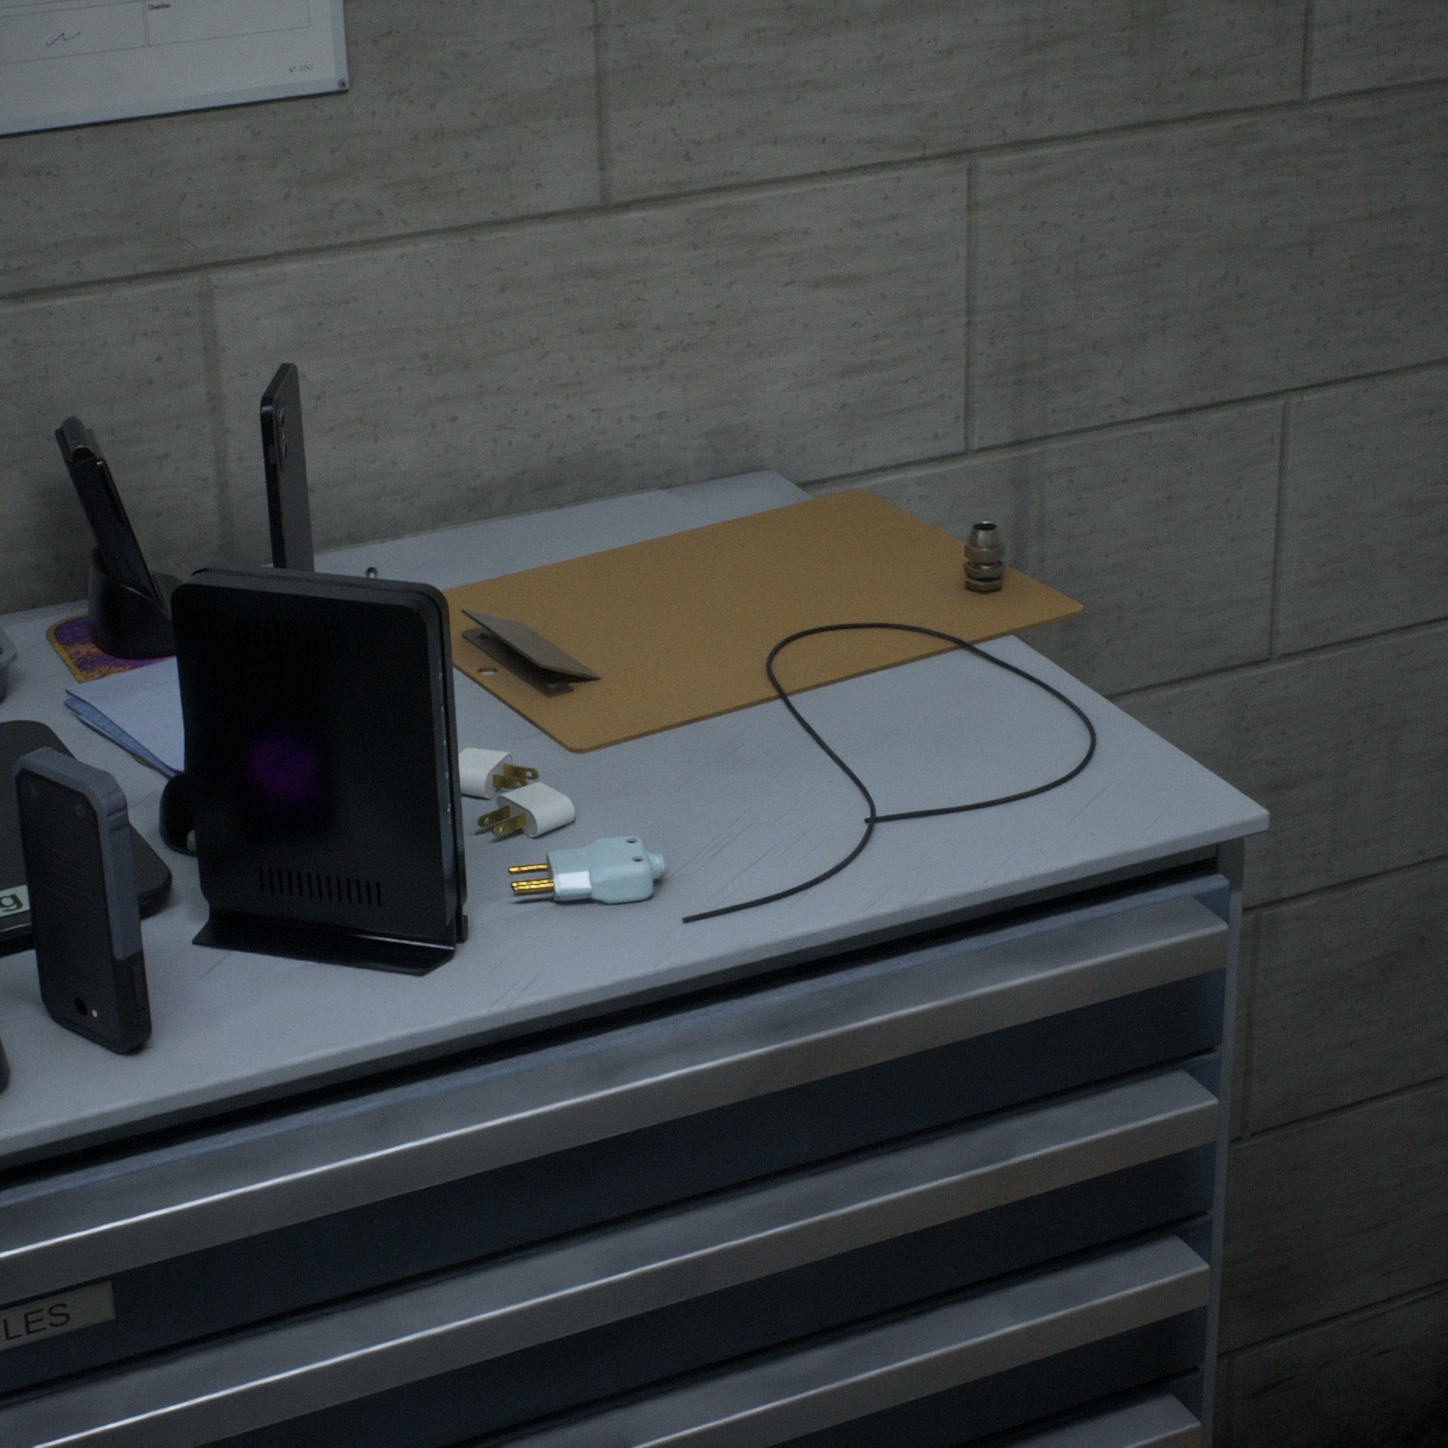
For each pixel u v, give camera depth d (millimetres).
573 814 1523
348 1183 1332
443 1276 1417
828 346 1962
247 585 1359
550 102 1817
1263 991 2341
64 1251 1283
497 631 1696
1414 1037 2431
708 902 1454
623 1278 1418
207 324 1777
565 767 1588
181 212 1745
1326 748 2275
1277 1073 2380
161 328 1766
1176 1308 1583
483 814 1542
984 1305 1556
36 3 1662
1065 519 2094
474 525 1896
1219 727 2223
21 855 1473
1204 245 2058
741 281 1917
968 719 1629
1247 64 2019
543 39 1800
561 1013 1411
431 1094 1375
